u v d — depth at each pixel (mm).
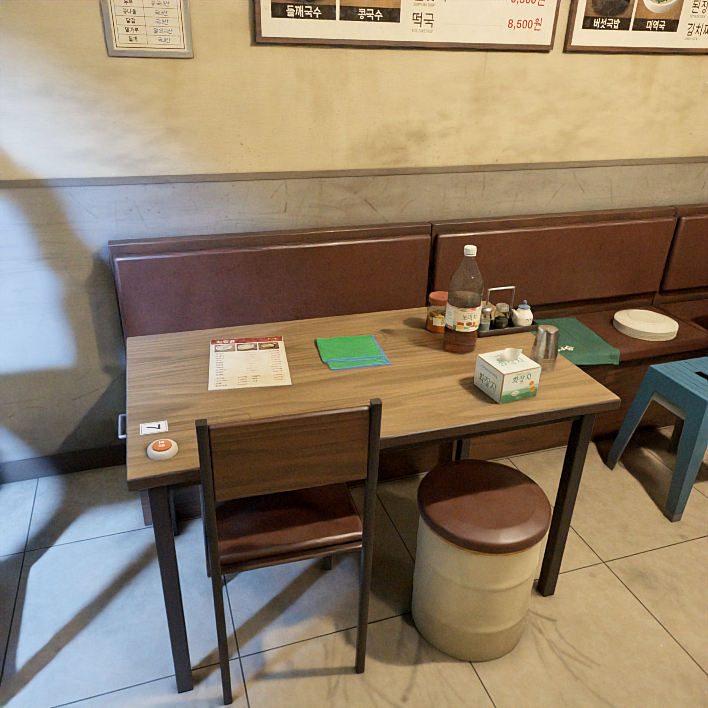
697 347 2614
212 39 1939
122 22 1840
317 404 1532
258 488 1293
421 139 2291
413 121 2252
